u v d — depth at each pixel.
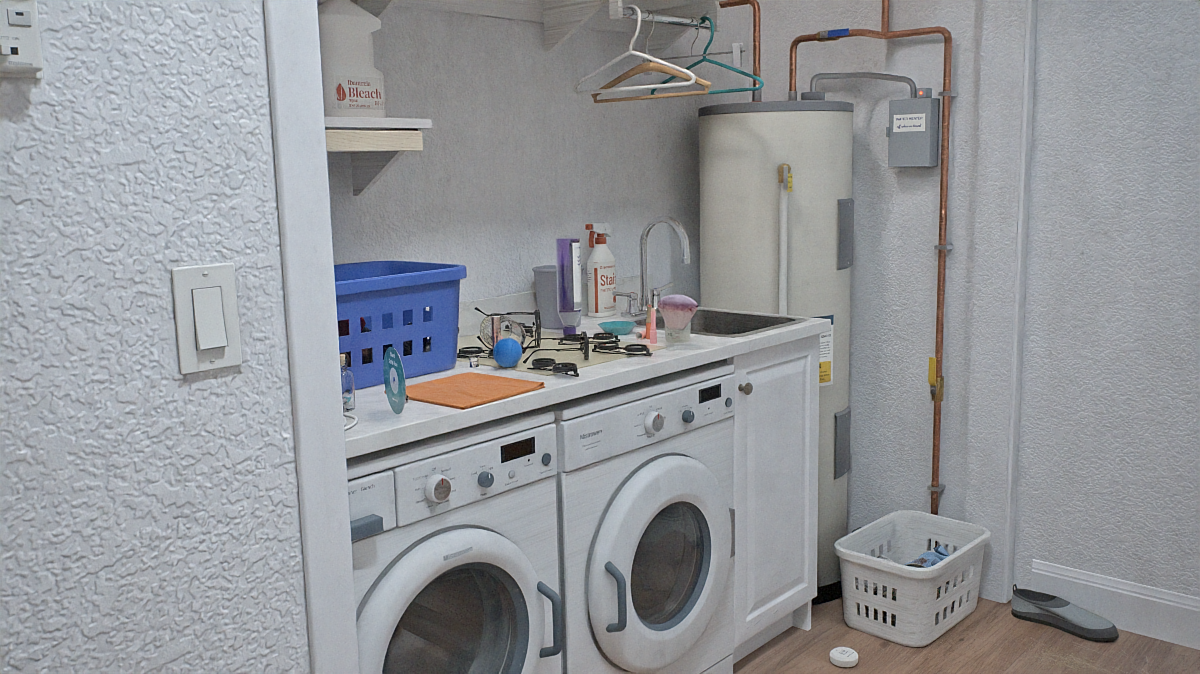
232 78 1.124
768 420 2.624
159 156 1.072
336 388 1.244
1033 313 2.942
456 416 1.809
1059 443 2.941
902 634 2.803
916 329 3.190
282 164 1.164
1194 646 2.758
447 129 2.538
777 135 2.892
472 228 2.627
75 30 1.000
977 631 2.887
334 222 2.322
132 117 1.048
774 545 2.701
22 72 0.963
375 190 2.396
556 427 2.054
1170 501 2.763
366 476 1.700
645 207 3.133
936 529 3.129
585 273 2.959
